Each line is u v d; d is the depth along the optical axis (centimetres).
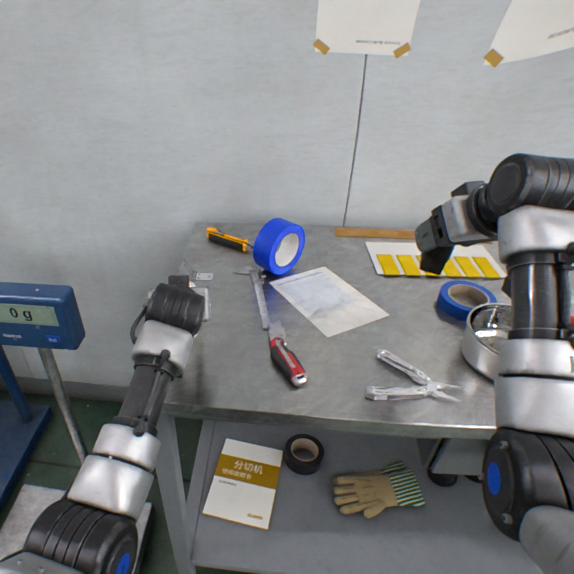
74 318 98.7
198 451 135.4
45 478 151.2
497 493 37.4
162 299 56.0
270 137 107.4
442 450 68.9
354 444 135.1
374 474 125.5
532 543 32.5
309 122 103.9
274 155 109.9
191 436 163.9
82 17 96.5
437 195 109.3
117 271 139.3
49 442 164.0
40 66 104.6
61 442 163.8
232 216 121.7
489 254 100.5
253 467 129.0
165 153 113.9
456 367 71.4
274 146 108.6
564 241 39.8
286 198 116.3
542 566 32.1
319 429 70.5
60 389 114.7
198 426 167.6
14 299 94.4
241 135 108.2
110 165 118.1
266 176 113.5
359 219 116.7
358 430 65.1
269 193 116.1
